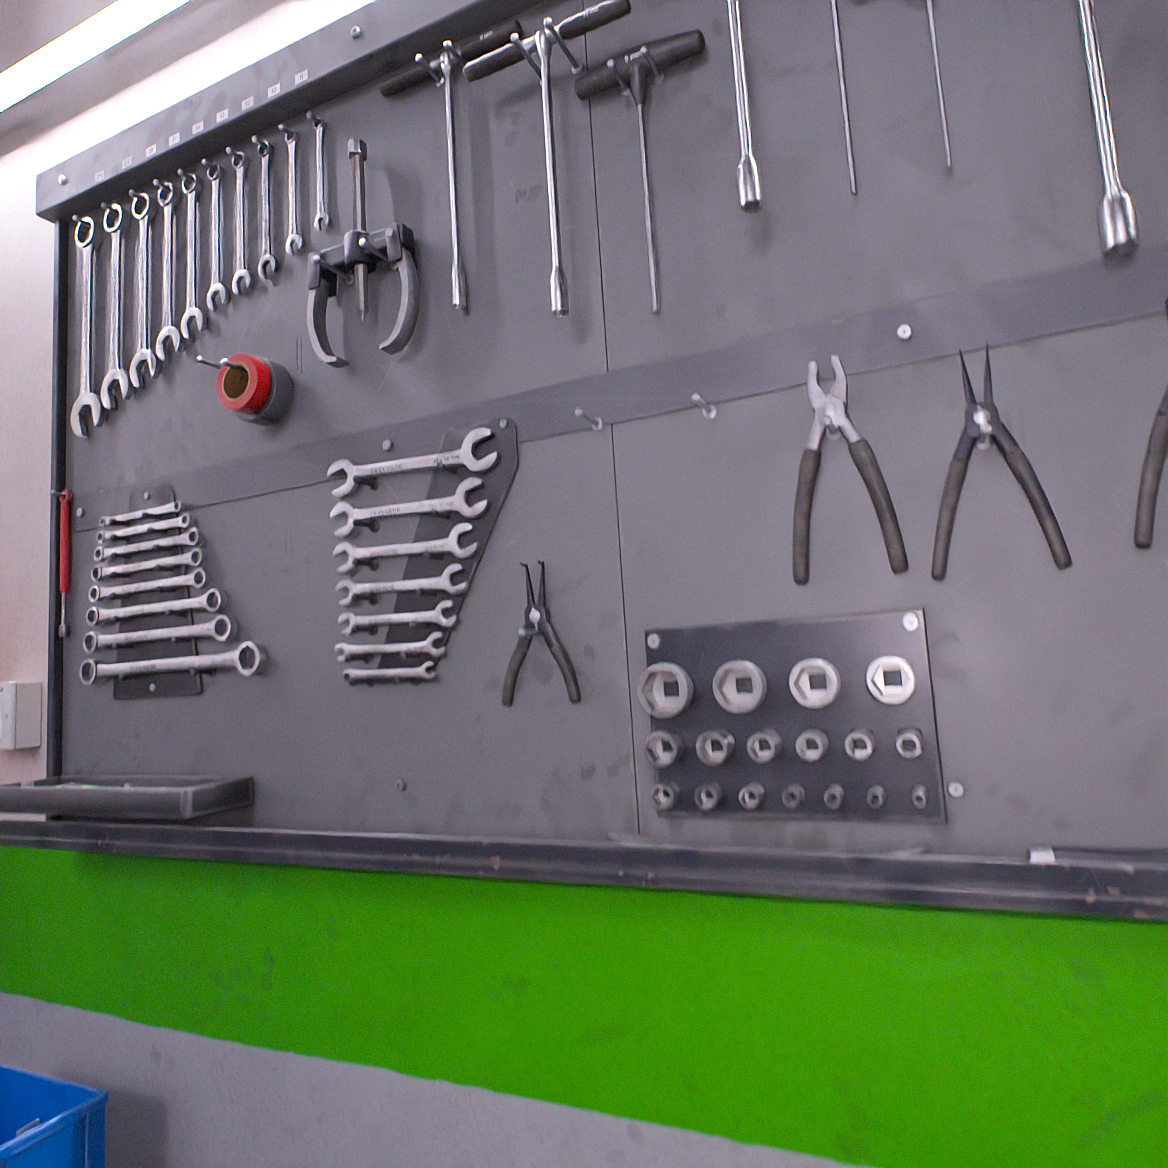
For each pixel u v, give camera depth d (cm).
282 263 88.1
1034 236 56.2
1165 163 53.1
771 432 63.2
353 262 79.7
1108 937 53.0
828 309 62.0
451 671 74.4
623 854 57.9
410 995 76.2
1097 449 53.6
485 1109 71.9
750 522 63.3
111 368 98.1
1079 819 52.4
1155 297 52.7
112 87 107.8
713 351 65.6
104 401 98.0
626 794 66.1
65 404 103.1
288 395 85.1
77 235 102.7
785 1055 61.2
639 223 69.6
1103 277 54.0
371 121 84.1
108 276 101.4
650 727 65.6
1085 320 54.3
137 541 94.4
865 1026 59.0
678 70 69.1
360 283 79.9
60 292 104.0
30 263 112.9
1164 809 50.5
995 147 57.7
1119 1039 52.4
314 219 86.6
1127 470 52.7
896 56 61.2
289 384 85.3
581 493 70.0
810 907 61.3
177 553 91.3
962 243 58.2
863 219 61.4
